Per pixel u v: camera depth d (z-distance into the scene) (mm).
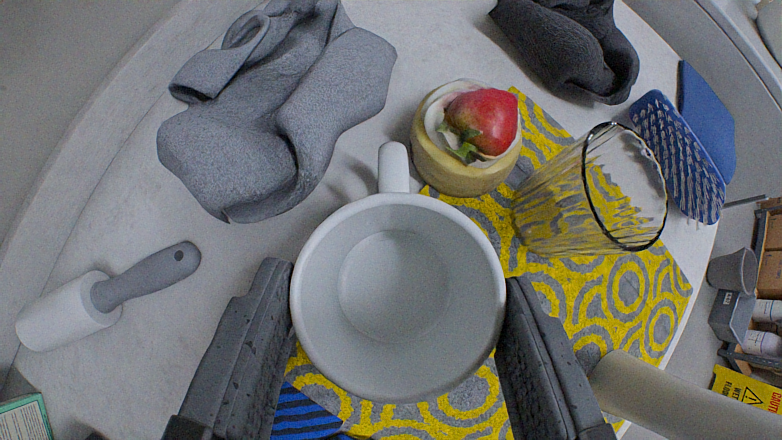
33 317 108
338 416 177
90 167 172
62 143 136
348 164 210
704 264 222
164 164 176
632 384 149
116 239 185
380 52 206
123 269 182
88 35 114
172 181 198
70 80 122
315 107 164
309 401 175
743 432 62
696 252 223
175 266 168
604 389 171
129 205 191
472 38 237
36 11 74
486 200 209
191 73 166
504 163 173
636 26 274
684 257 221
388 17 236
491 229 206
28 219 127
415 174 212
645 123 212
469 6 246
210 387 53
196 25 189
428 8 241
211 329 183
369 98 201
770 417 57
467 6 245
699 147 179
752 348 929
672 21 268
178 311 182
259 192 171
